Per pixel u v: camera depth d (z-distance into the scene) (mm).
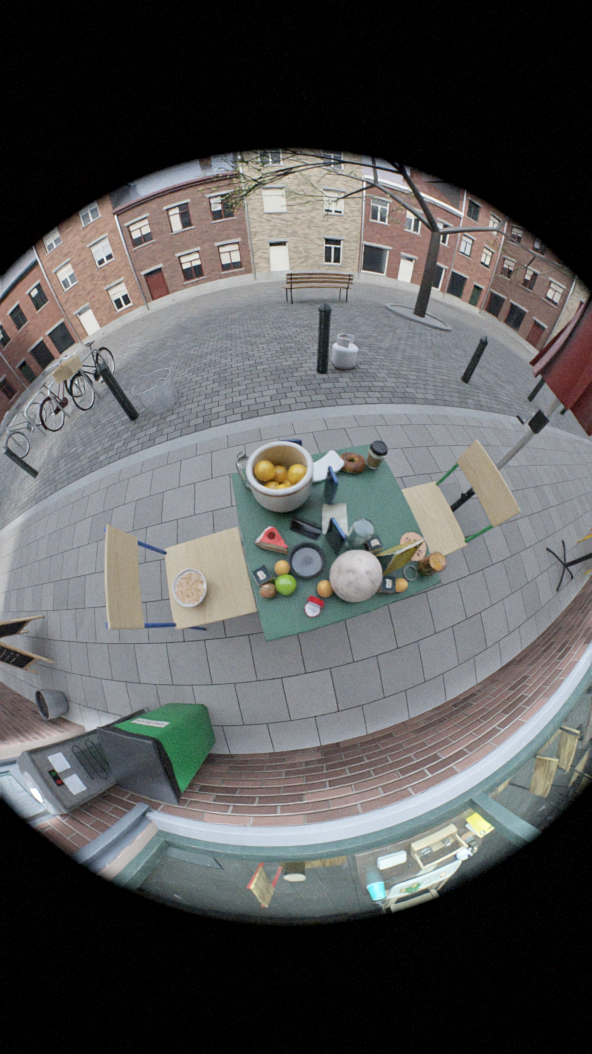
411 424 1854
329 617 618
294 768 803
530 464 1697
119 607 603
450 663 1129
